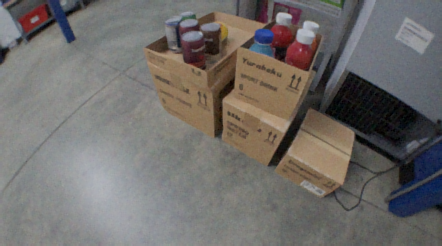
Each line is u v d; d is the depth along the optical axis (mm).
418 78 351
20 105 824
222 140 704
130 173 609
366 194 555
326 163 492
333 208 535
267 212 541
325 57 692
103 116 768
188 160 651
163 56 508
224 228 510
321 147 525
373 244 436
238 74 457
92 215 500
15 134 679
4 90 950
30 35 1806
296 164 519
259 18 899
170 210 539
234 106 513
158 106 807
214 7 1632
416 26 275
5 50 1506
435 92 329
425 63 312
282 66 369
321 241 471
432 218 438
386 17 320
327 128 570
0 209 417
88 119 756
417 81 358
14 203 456
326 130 565
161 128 733
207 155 665
